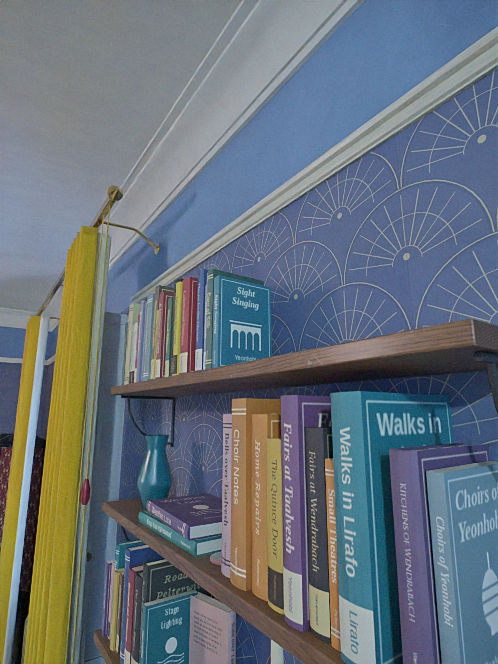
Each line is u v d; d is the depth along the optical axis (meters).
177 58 1.058
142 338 1.051
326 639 0.422
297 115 0.905
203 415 1.098
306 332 0.787
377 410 0.427
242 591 0.546
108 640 0.983
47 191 1.698
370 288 0.666
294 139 0.903
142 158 1.460
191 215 1.347
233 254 1.070
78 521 1.235
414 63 0.648
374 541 0.389
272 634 0.465
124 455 1.615
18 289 3.044
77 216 1.915
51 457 1.319
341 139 0.772
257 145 1.038
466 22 0.577
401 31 0.679
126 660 0.858
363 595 0.379
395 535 0.368
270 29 0.930
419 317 0.583
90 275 1.365
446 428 0.502
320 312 0.760
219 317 0.708
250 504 0.576
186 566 0.658
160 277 1.449
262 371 0.548
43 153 1.448
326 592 0.432
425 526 0.349
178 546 0.732
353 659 0.377
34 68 1.086
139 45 1.020
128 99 1.198
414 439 0.457
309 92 0.878
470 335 0.318
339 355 0.433
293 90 0.931
